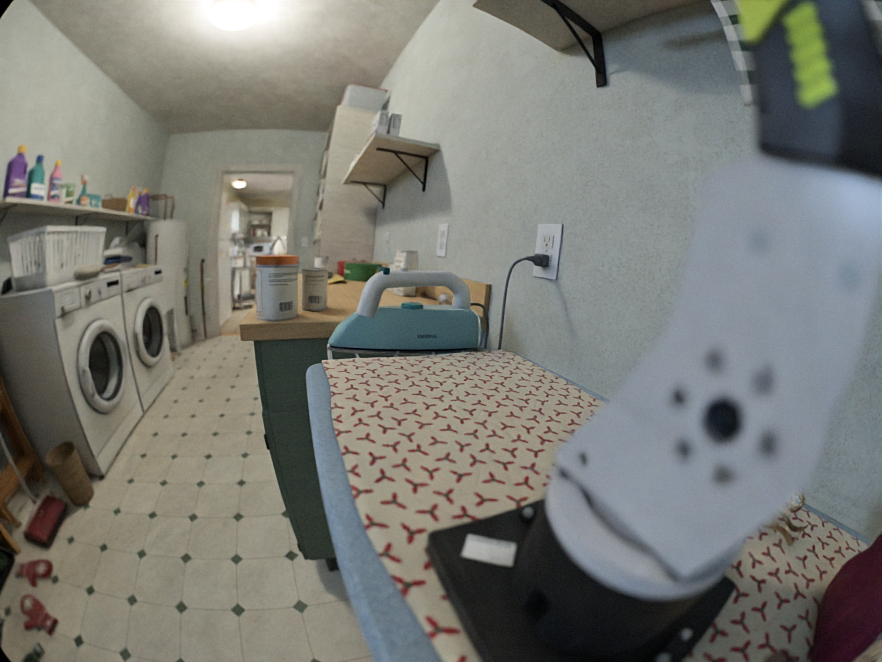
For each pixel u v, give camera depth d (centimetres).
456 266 92.6
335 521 16.0
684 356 6.0
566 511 8.6
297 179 300.8
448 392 36.5
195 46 83.5
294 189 303.0
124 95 86.5
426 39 110.5
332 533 15.4
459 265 91.0
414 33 126.4
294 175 297.6
